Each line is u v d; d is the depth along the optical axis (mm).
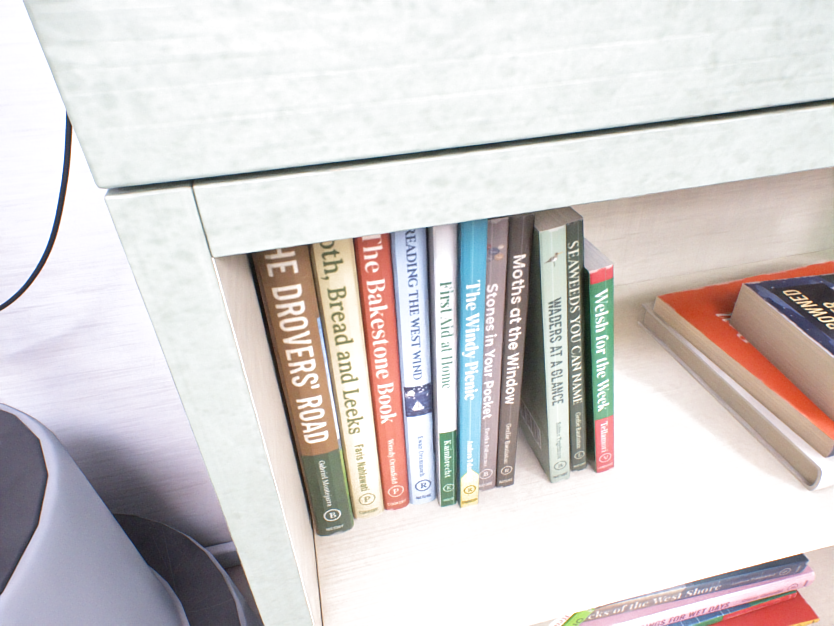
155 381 534
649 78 146
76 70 116
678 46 143
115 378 522
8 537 274
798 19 147
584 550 324
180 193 136
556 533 334
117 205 134
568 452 350
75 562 293
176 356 161
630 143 157
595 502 351
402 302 268
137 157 128
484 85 137
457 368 293
